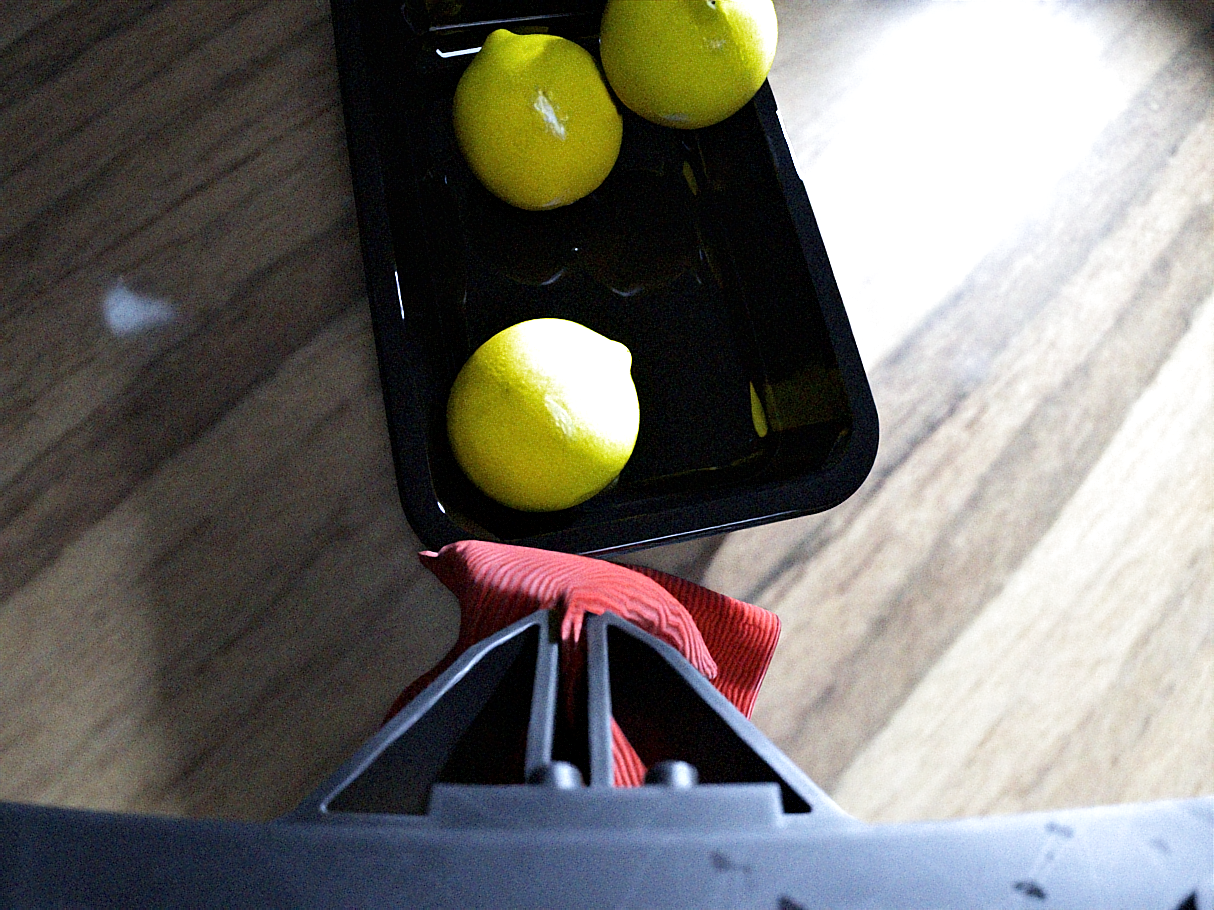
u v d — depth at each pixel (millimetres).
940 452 333
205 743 273
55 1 341
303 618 288
